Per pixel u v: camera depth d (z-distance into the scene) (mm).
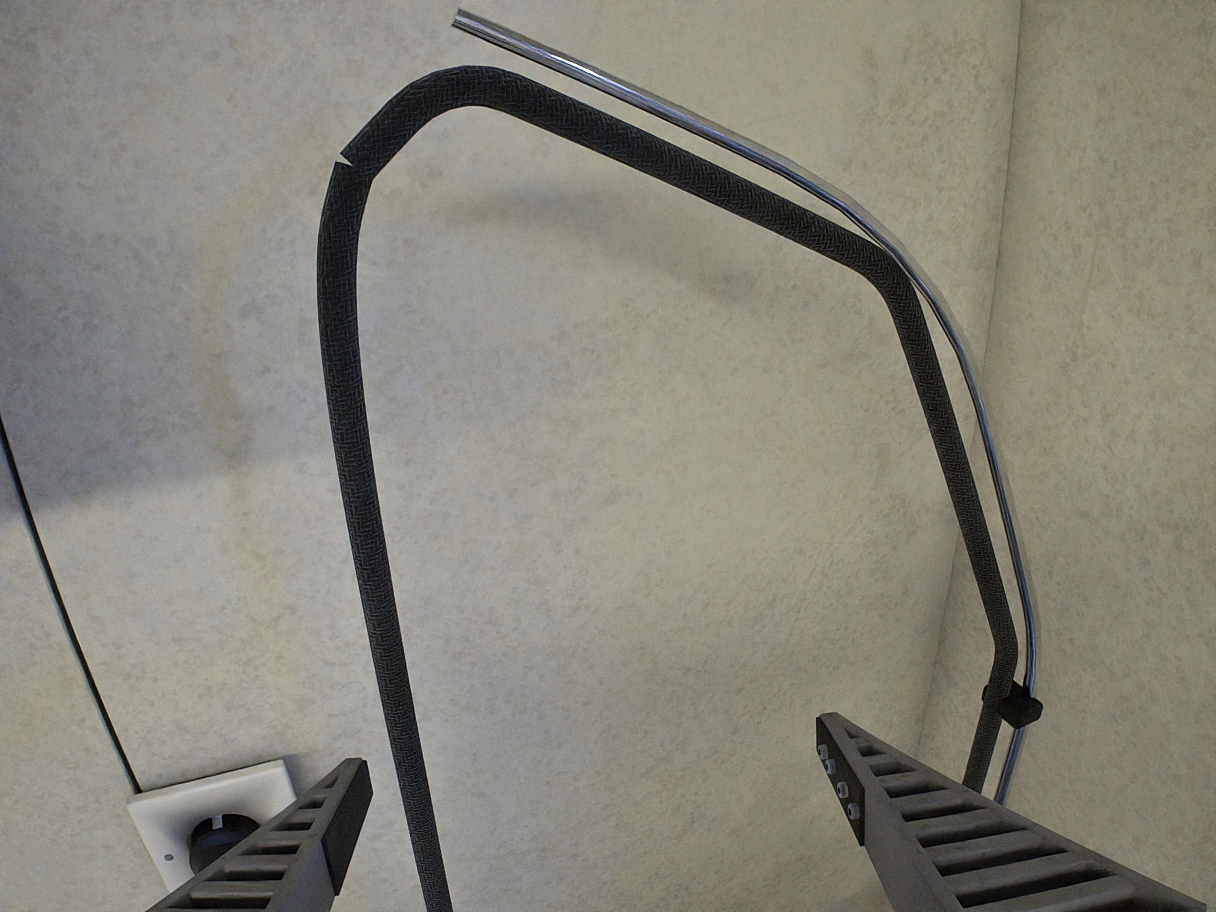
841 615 549
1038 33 421
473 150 347
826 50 392
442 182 347
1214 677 400
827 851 658
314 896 152
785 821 616
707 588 493
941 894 128
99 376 318
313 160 322
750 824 600
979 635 565
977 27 420
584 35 345
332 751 432
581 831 531
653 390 427
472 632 439
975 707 581
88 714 368
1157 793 443
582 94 355
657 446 441
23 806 370
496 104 249
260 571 379
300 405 358
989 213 471
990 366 511
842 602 545
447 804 478
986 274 488
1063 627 494
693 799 563
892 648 585
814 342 456
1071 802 508
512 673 460
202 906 142
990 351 509
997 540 534
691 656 509
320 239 246
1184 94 355
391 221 344
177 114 294
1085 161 416
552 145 359
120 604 356
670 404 434
